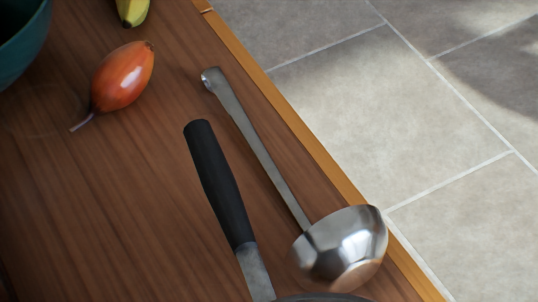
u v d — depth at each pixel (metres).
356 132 1.984
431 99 2.050
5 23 0.965
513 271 1.730
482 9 2.265
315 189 0.827
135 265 0.773
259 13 2.269
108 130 0.882
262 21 2.248
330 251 0.687
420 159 1.927
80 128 0.885
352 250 0.690
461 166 1.912
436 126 1.993
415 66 2.126
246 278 0.631
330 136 1.977
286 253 0.779
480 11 2.260
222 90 0.884
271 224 0.801
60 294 0.755
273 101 0.909
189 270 0.769
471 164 1.915
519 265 1.739
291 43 2.190
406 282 0.757
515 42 2.179
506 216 1.820
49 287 0.760
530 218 1.815
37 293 0.756
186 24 0.990
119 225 0.803
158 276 0.765
